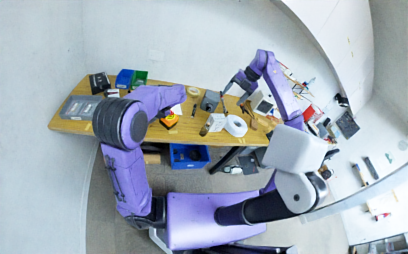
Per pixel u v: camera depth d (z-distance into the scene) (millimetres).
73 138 604
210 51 830
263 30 722
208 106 810
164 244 610
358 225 1097
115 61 701
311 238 1118
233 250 252
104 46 583
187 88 949
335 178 2099
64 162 482
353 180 1617
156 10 521
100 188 827
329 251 951
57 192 362
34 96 223
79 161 678
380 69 720
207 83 1055
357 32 404
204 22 649
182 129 703
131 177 210
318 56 906
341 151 2080
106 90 609
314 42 727
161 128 652
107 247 533
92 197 737
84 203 634
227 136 802
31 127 223
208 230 279
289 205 127
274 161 164
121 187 210
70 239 327
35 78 207
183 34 693
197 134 721
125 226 729
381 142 1100
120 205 231
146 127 222
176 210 290
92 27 444
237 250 246
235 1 544
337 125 2218
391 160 825
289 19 632
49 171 330
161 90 314
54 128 358
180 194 325
